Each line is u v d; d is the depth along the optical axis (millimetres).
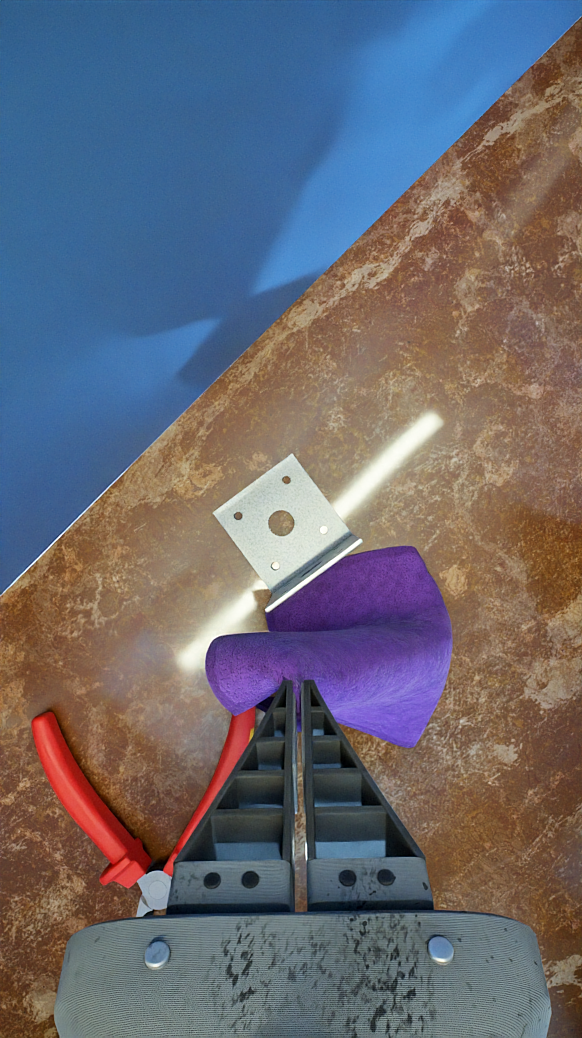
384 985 138
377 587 387
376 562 387
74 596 396
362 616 382
